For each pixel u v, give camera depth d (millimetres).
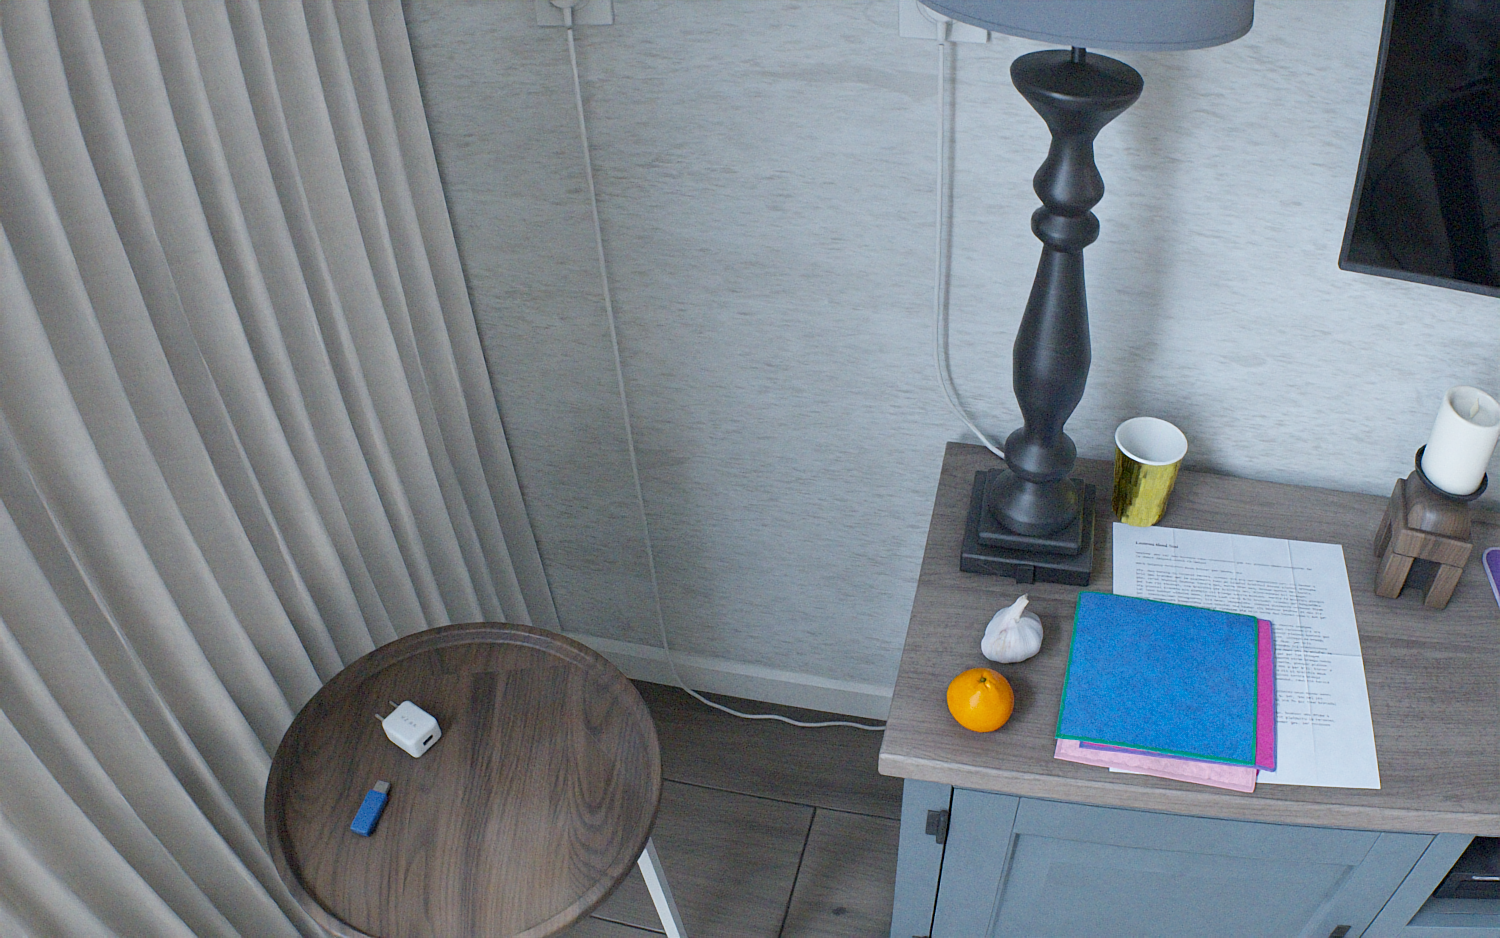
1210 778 932
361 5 1044
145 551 845
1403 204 937
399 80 1164
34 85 679
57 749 785
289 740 974
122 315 820
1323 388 1160
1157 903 1093
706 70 1115
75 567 789
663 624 1699
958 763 975
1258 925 1085
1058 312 974
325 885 871
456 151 1249
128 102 795
